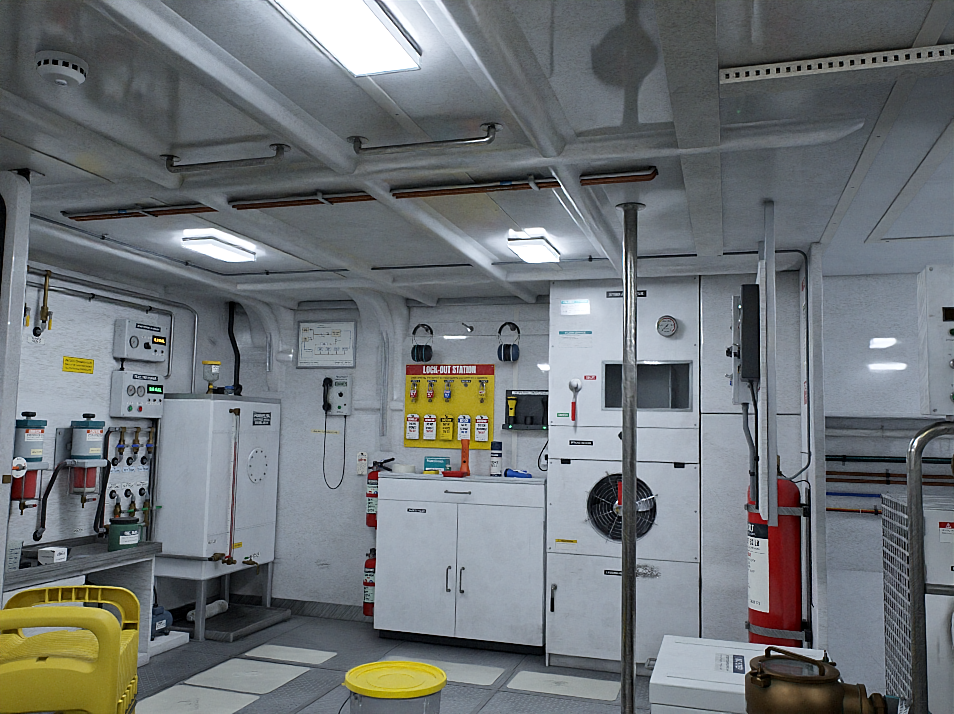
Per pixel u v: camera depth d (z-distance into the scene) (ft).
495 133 6.795
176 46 5.303
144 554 12.596
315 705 11.066
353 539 16.073
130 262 13.025
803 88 5.630
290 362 16.865
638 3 4.796
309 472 16.507
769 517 8.523
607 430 13.110
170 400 14.778
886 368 12.474
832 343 12.743
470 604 14.011
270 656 13.322
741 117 6.489
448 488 14.328
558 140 6.959
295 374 16.815
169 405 14.771
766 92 5.709
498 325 15.510
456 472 14.503
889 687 8.790
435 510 14.364
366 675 8.505
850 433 13.364
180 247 11.816
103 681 5.241
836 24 4.989
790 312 12.421
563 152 7.189
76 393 13.036
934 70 5.309
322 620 15.871
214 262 12.871
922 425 13.182
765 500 8.505
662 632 12.563
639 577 12.744
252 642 14.168
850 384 12.609
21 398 12.020
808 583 11.051
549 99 6.196
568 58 5.526
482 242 11.066
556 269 12.734
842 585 13.127
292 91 6.178
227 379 17.040
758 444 9.409
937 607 7.104
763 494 8.516
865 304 12.648
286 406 16.810
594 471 13.126
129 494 14.127
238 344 17.280
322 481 16.398
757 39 5.201
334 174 7.888
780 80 5.511
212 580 16.503
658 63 5.571
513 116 6.529
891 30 5.047
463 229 10.363
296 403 16.745
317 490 16.414
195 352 15.347
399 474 14.637
